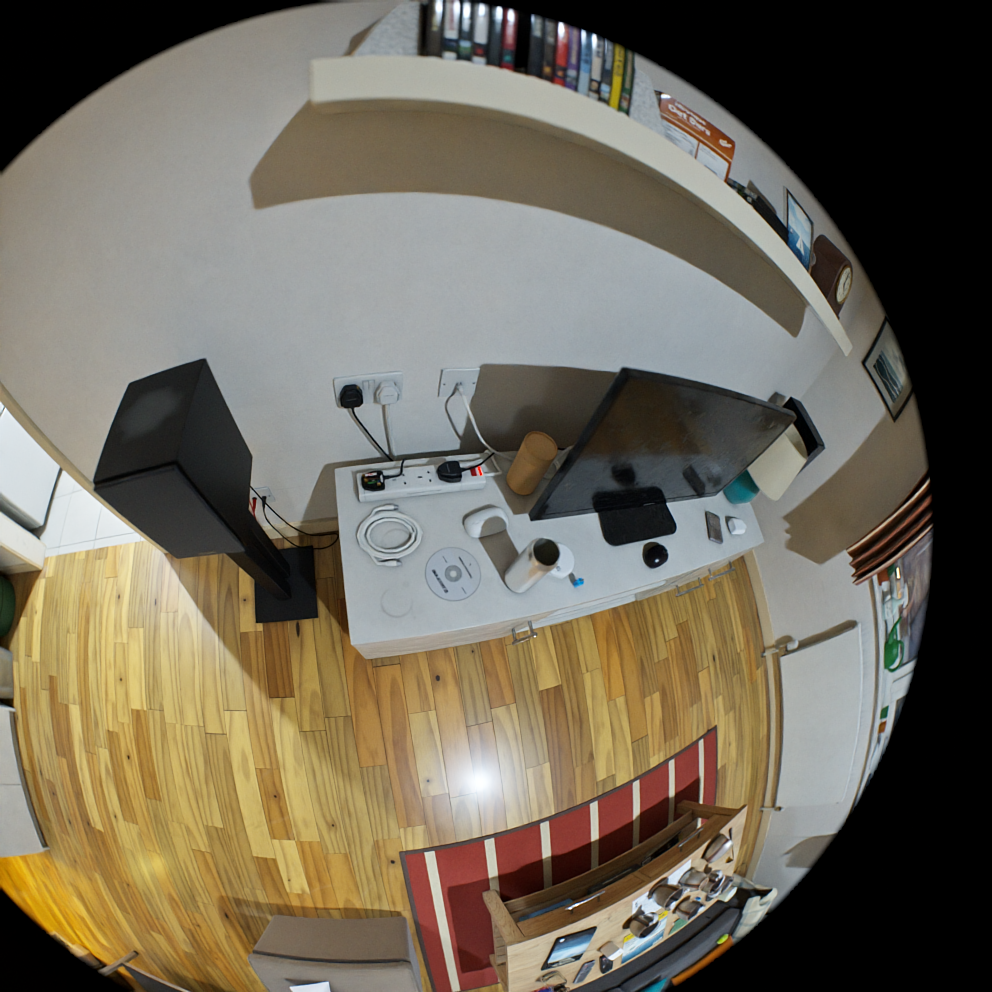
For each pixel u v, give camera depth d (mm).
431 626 720
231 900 683
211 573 1267
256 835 855
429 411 848
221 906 655
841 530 581
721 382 746
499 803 939
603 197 322
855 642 386
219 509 547
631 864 656
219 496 551
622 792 906
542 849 834
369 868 824
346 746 1032
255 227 366
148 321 454
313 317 558
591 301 553
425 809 937
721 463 616
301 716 1069
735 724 951
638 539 794
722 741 928
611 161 243
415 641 795
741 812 456
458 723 1071
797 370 588
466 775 991
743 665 1076
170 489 439
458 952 592
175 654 1127
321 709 1083
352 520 815
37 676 983
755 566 1223
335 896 754
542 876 772
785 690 827
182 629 1169
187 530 554
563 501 690
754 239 146
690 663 1115
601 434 482
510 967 332
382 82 94
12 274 183
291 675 1127
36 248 181
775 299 369
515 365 728
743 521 845
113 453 412
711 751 915
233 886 723
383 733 1055
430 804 945
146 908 528
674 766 920
